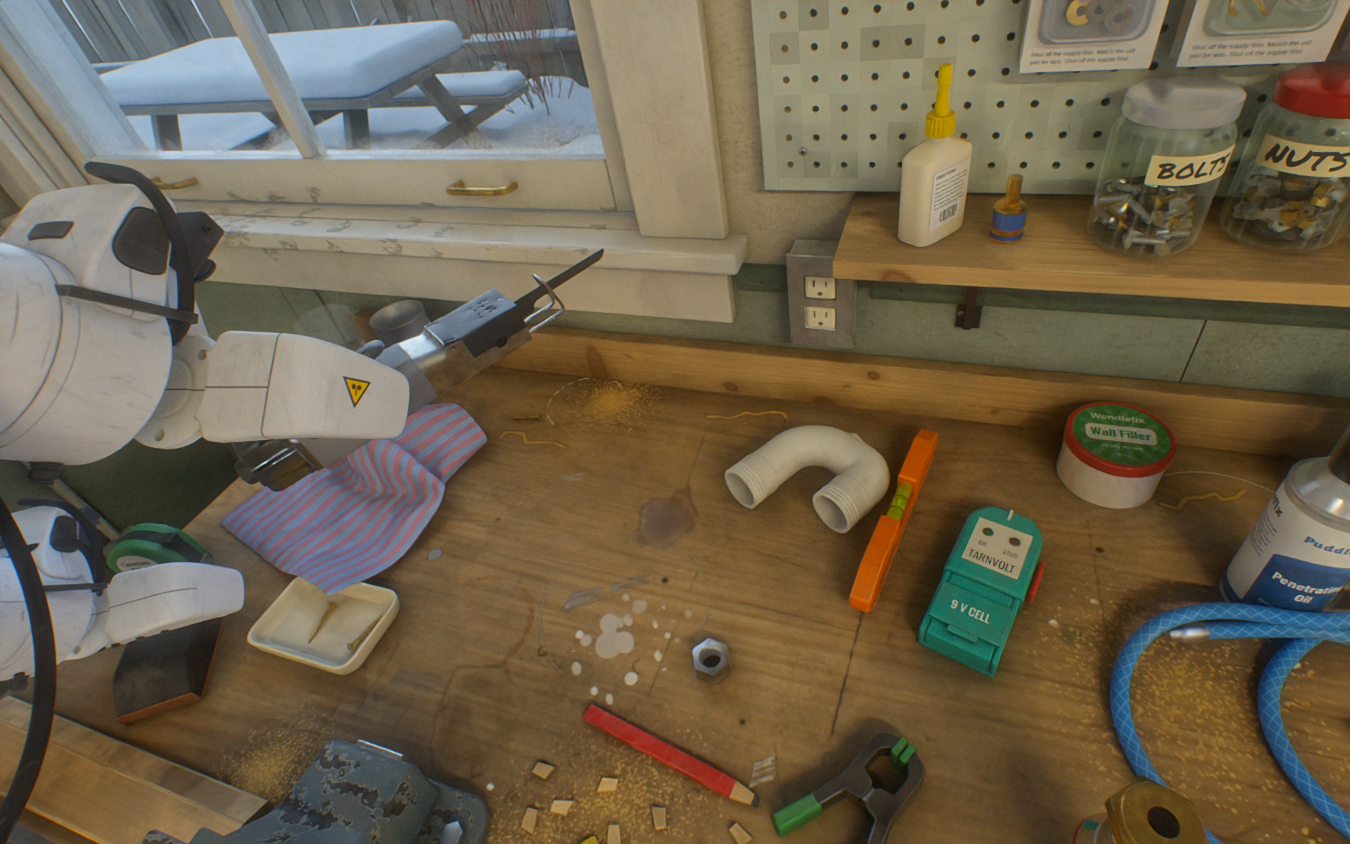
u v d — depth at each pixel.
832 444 0.711
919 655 0.570
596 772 0.531
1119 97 0.517
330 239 0.861
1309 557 0.490
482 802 0.513
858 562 0.647
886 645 0.580
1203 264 0.489
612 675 0.591
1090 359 0.695
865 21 0.536
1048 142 0.553
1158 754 0.491
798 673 0.571
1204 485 0.664
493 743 0.559
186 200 1.048
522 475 0.796
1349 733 0.486
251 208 0.972
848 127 0.595
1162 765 0.486
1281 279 0.464
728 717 0.551
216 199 1.009
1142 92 0.460
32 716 0.250
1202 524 0.631
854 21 0.539
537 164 0.791
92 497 1.257
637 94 0.638
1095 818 0.413
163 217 0.307
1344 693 0.506
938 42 0.533
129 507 1.318
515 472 0.801
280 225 0.908
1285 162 0.452
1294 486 0.487
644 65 0.618
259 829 0.444
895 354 0.767
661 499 0.739
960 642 0.547
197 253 0.348
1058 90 0.526
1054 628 0.573
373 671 0.624
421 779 0.494
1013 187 0.519
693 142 0.652
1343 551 0.475
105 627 0.556
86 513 0.581
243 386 0.331
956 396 0.753
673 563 0.673
